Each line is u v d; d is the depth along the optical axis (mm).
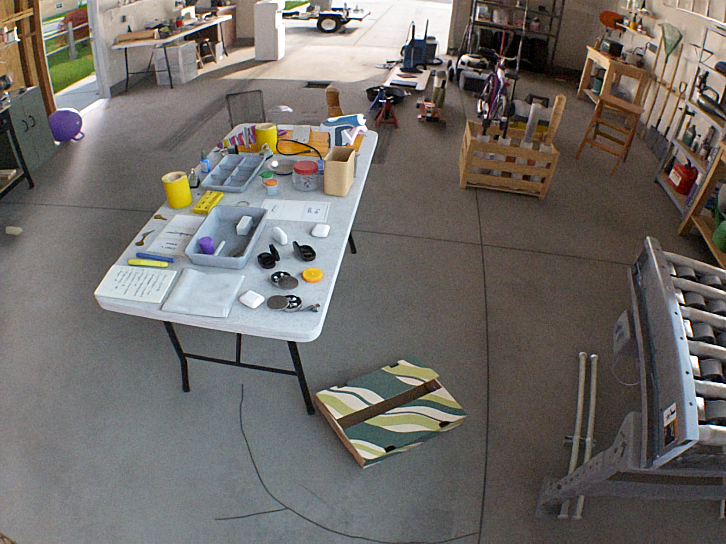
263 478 1397
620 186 3108
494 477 1418
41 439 1375
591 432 1489
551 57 5246
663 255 1263
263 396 1669
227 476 1389
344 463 1465
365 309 2043
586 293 2170
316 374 1763
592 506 1281
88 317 1907
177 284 1117
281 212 1385
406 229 2509
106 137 3456
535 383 1746
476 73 4406
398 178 2934
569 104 4606
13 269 2125
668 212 2883
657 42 3408
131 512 1213
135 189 2768
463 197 2795
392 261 2299
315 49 5854
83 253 2257
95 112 4003
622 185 3126
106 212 2562
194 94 4244
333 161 1361
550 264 2335
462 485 1397
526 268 2301
